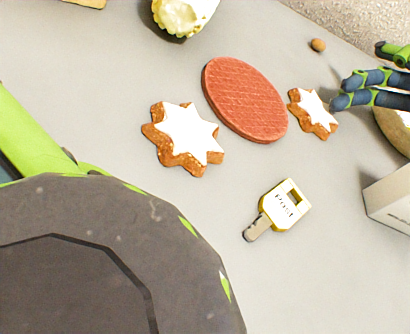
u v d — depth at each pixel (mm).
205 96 308
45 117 221
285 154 329
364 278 305
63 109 231
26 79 227
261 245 263
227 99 315
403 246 358
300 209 295
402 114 463
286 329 240
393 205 333
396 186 334
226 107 308
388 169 417
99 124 240
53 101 230
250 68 355
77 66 253
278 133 328
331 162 362
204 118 296
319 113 373
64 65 248
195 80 313
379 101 406
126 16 305
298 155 339
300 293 260
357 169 382
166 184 245
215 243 243
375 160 411
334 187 344
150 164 246
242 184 282
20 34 241
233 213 263
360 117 442
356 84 368
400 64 389
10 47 232
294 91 377
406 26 552
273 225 274
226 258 242
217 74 324
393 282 322
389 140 450
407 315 311
